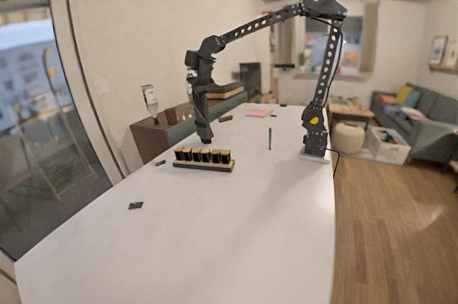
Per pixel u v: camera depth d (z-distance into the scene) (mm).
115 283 261
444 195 1035
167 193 522
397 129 1826
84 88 737
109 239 360
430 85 1922
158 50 1139
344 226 1057
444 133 1178
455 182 1118
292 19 2871
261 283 270
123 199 500
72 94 688
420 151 1395
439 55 1560
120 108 966
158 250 342
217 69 1919
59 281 233
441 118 1390
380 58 2576
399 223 959
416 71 2311
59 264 270
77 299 211
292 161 633
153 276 285
